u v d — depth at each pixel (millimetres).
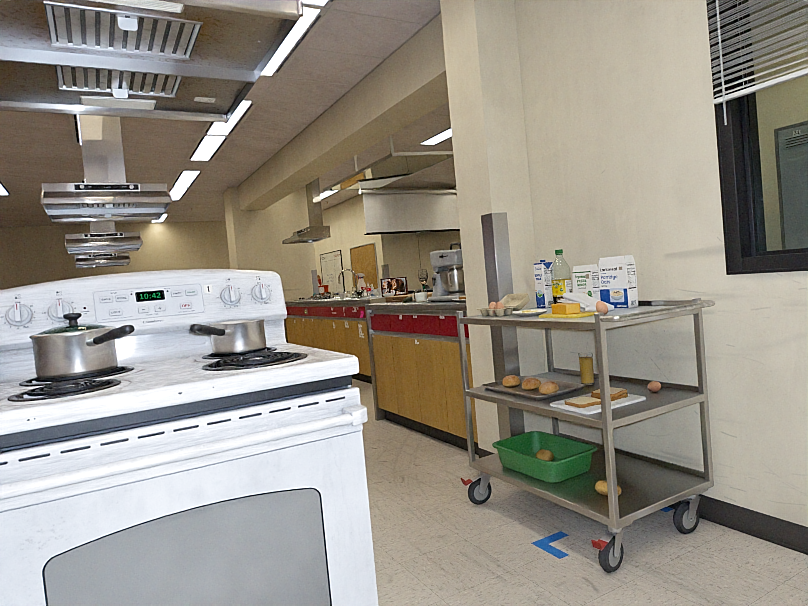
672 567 1938
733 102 2026
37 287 1435
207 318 1604
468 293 3106
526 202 2970
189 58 1647
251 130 5744
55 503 993
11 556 960
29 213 9315
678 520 2133
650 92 2305
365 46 3952
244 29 1504
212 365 1278
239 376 1147
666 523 2264
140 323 1520
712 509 2234
